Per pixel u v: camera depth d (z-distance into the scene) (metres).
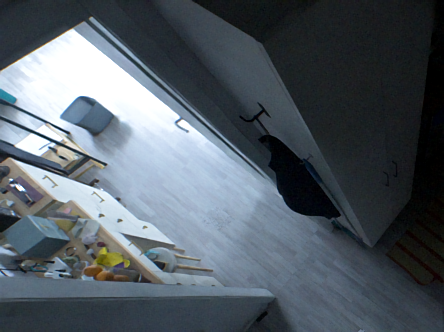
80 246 1.608
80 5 0.524
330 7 0.514
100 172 2.597
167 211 2.479
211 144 2.734
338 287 2.284
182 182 2.582
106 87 2.949
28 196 1.636
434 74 1.939
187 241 2.388
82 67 3.037
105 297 0.949
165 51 0.687
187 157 2.676
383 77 0.828
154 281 1.549
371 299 2.257
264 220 2.471
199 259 2.319
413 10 0.753
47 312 0.803
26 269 1.547
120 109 2.854
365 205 1.445
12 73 2.984
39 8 0.488
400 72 0.901
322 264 2.347
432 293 2.286
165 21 0.654
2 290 0.719
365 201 1.404
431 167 2.704
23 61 3.046
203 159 2.673
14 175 1.701
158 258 1.881
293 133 0.792
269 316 2.193
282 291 2.262
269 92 0.620
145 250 2.000
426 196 2.593
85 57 3.088
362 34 0.634
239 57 0.555
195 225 2.440
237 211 2.495
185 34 0.649
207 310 1.535
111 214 1.917
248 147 1.077
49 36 0.515
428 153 2.656
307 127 0.663
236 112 0.957
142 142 2.722
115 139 2.727
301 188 1.070
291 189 1.047
